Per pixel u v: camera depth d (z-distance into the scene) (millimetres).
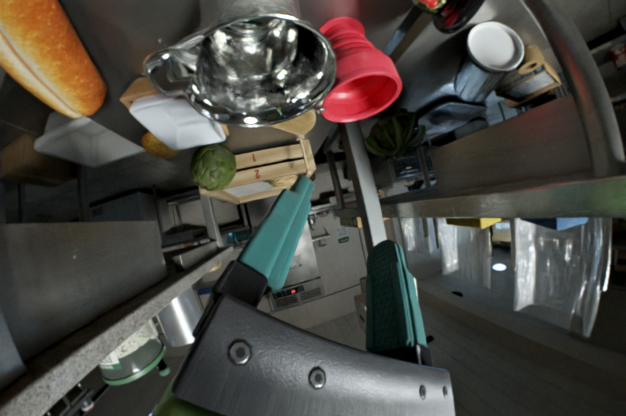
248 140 368
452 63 296
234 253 2636
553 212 116
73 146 406
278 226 63
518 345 1082
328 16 128
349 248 3032
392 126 479
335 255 2974
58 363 55
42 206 986
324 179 2983
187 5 83
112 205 1626
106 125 161
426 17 193
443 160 357
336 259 2975
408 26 475
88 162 491
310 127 325
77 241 148
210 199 679
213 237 664
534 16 72
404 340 65
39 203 906
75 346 83
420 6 87
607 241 101
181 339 312
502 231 2933
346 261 3012
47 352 59
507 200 170
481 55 197
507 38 162
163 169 1570
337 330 2599
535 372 766
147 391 1467
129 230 261
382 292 96
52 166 388
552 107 129
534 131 165
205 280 2518
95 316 144
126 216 1671
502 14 143
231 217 2649
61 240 123
